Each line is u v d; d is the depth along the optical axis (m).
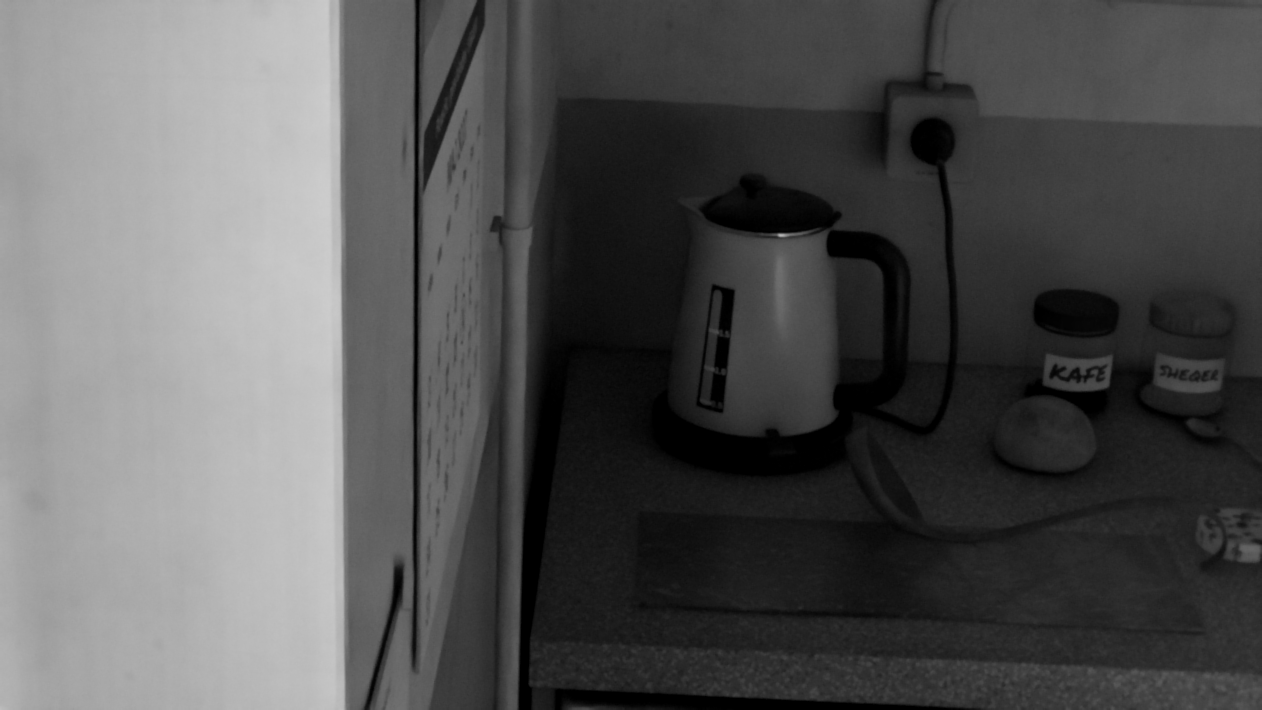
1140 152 2.178
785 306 1.962
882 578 1.814
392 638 0.912
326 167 0.740
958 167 2.136
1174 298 2.160
